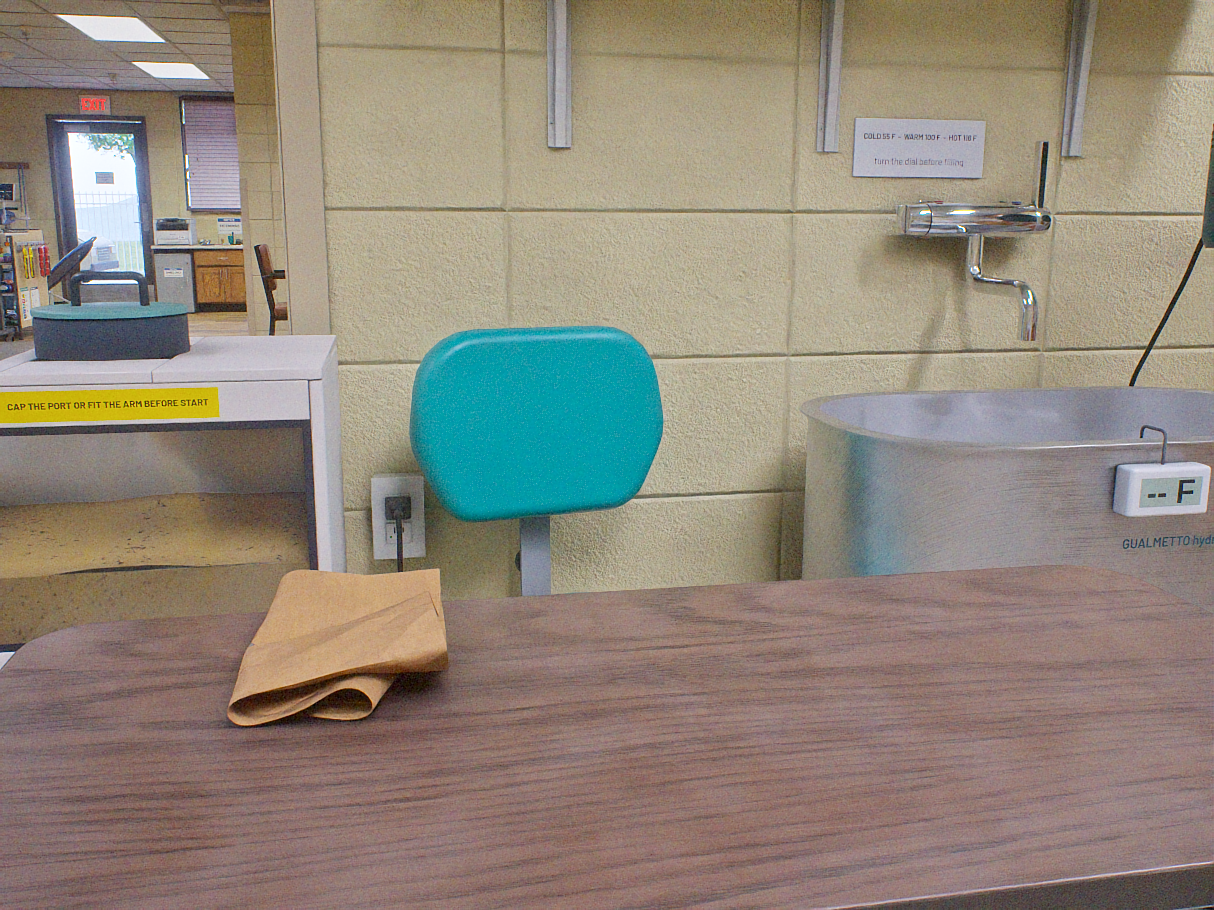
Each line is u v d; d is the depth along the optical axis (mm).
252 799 498
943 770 528
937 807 494
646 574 1645
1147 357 1733
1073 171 1646
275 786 510
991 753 545
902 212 1551
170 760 534
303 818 483
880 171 1585
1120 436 1641
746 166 1550
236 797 500
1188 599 1287
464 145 1472
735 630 708
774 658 663
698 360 1594
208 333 10312
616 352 1417
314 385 1106
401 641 593
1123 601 766
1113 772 526
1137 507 1214
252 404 1099
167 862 449
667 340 1579
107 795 501
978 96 1595
